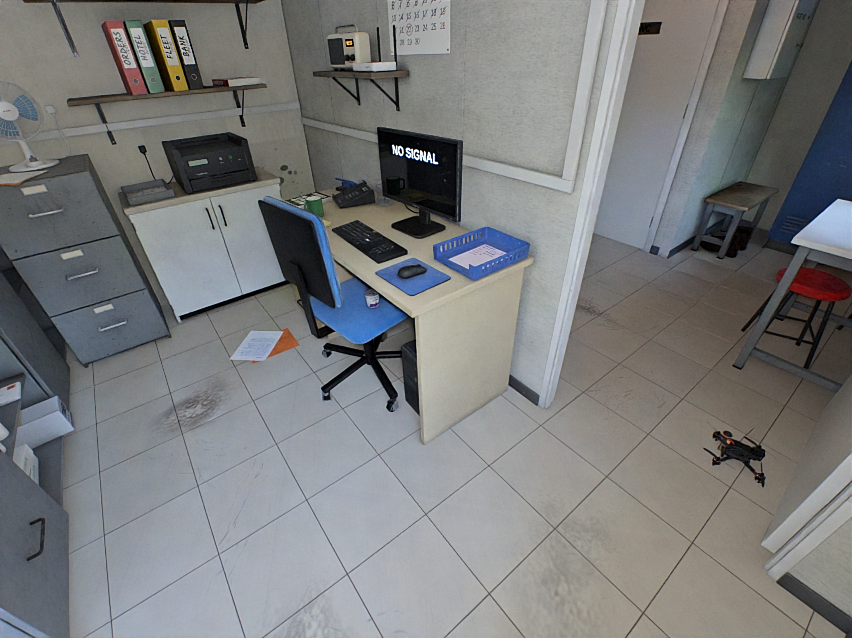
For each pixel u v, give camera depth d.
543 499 1.470
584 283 2.794
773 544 1.259
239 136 2.366
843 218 1.780
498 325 1.620
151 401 1.950
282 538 1.377
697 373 2.002
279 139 2.769
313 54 2.325
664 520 1.387
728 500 1.437
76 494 1.532
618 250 3.226
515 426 1.760
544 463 1.598
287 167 2.890
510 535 1.364
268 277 2.741
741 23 2.223
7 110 1.732
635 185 3.066
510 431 1.738
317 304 1.798
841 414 1.360
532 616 1.163
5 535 1.025
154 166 2.394
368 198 2.088
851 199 2.655
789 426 1.704
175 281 2.379
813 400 1.823
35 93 1.944
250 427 1.798
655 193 2.968
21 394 1.522
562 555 1.303
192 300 2.491
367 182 2.375
